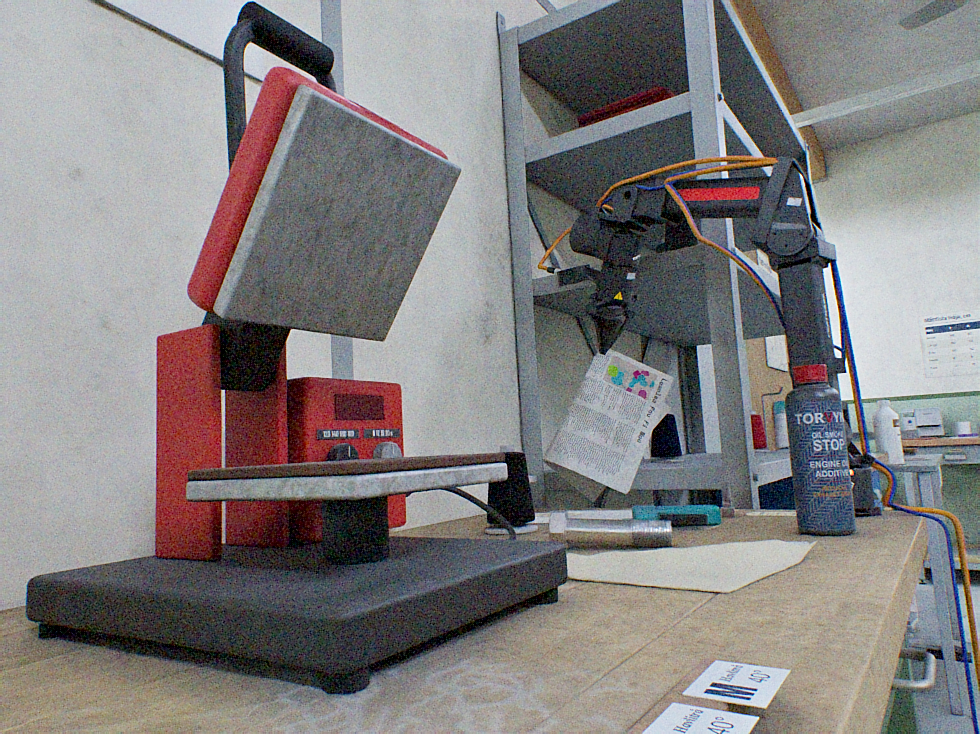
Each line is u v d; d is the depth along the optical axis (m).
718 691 0.266
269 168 0.418
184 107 0.777
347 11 1.022
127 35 0.732
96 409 0.662
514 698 0.302
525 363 1.295
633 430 1.129
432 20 1.204
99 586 0.428
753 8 3.619
